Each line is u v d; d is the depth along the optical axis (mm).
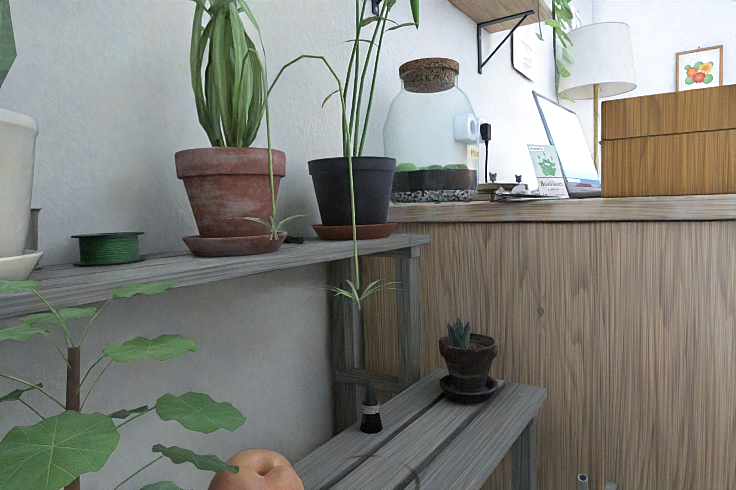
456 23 1313
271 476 368
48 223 489
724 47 2670
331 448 542
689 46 2764
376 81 989
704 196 593
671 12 2801
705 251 604
